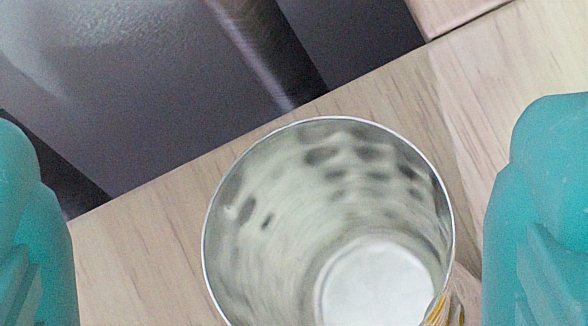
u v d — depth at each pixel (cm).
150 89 49.2
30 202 13.0
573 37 39.4
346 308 35.4
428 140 39.5
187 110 51.7
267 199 32.4
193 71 49.3
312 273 35.5
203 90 50.8
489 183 38.9
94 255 40.4
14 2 41.4
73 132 49.6
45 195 13.2
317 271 35.6
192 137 53.7
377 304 35.3
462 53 39.9
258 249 32.9
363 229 35.5
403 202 33.5
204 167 40.4
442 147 39.4
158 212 40.4
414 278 35.2
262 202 32.3
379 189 33.4
